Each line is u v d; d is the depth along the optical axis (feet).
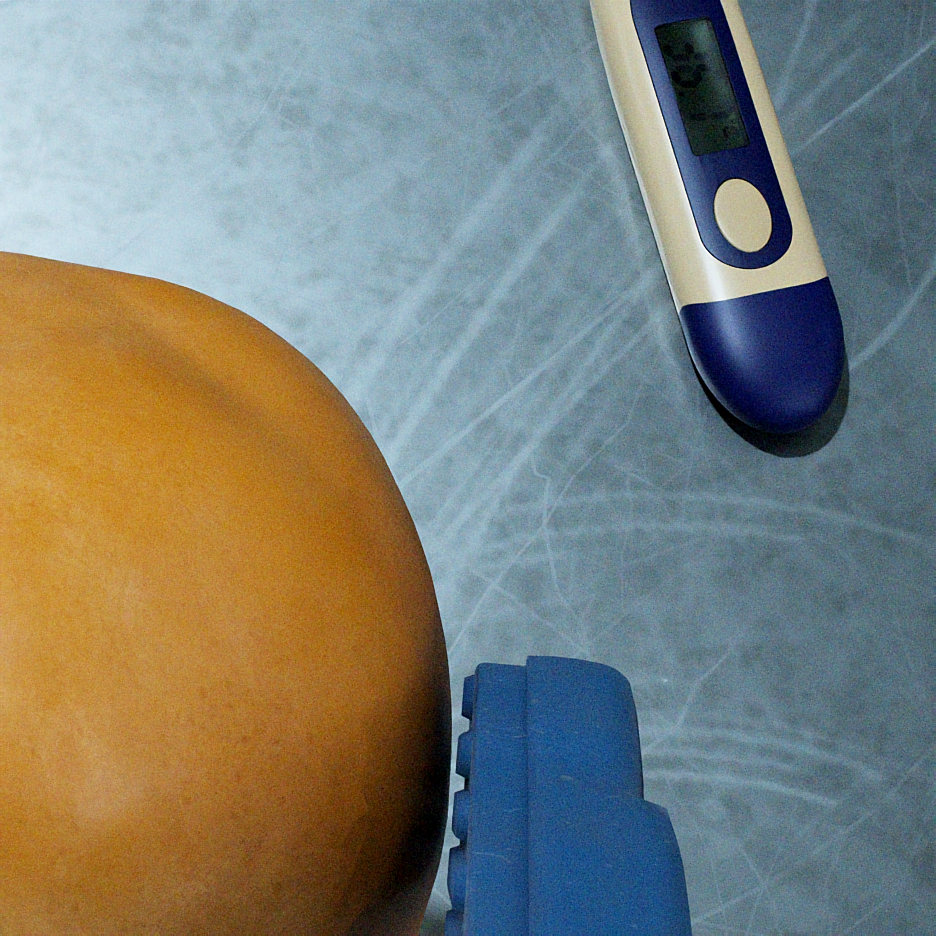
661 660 1.011
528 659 0.548
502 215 1.067
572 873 0.455
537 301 1.056
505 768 0.500
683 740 1.001
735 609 1.021
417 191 1.066
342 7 1.091
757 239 1.034
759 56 1.104
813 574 1.029
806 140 1.093
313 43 1.084
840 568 1.031
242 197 1.057
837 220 1.082
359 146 1.070
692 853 0.987
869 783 1.003
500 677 0.540
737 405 1.024
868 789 1.002
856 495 1.042
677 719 1.004
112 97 1.066
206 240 1.049
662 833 0.477
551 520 1.025
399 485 1.023
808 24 1.111
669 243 1.041
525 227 1.066
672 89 1.053
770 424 1.023
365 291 1.049
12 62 1.066
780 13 1.112
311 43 1.083
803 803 0.998
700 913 0.980
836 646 1.020
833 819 0.997
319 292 1.047
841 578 1.030
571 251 1.065
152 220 1.049
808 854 0.992
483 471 1.029
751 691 1.010
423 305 1.050
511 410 1.039
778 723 1.007
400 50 1.087
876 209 1.086
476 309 1.052
